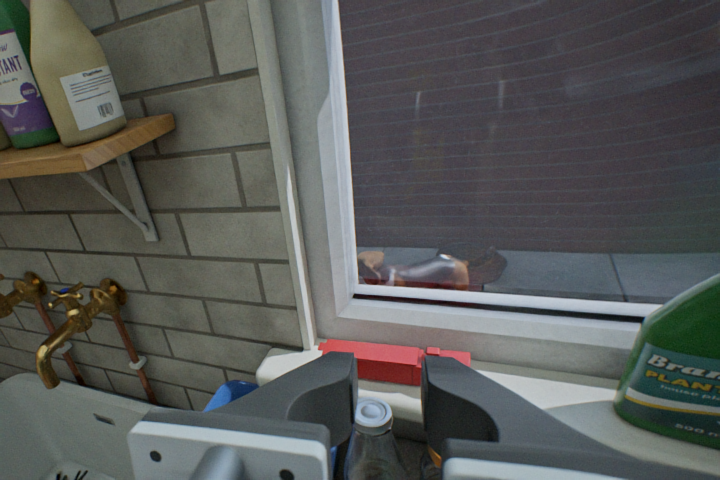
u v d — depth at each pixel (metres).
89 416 0.970
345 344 0.570
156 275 0.704
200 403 0.862
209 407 0.639
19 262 0.878
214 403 0.650
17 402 1.060
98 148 0.427
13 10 0.448
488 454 0.075
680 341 0.373
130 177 0.600
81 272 0.797
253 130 0.485
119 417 0.904
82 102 0.432
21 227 0.805
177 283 0.691
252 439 0.086
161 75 0.500
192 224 0.605
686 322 0.369
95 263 0.762
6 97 0.490
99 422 0.962
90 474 1.117
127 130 0.473
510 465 0.071
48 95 0.426
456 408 0.115
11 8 0.446
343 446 0.651
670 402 0.402
